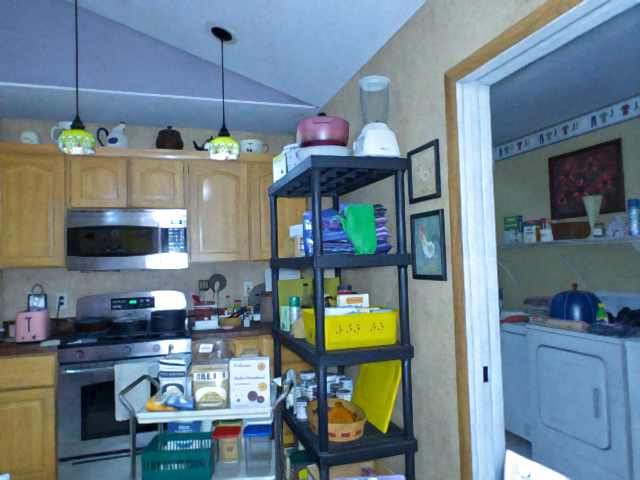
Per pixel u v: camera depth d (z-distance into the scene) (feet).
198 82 10.125
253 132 12.775
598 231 10.557
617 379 8.124
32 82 9.155
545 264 13.177
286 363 10.748
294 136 13.126
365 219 7.093
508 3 4.944
